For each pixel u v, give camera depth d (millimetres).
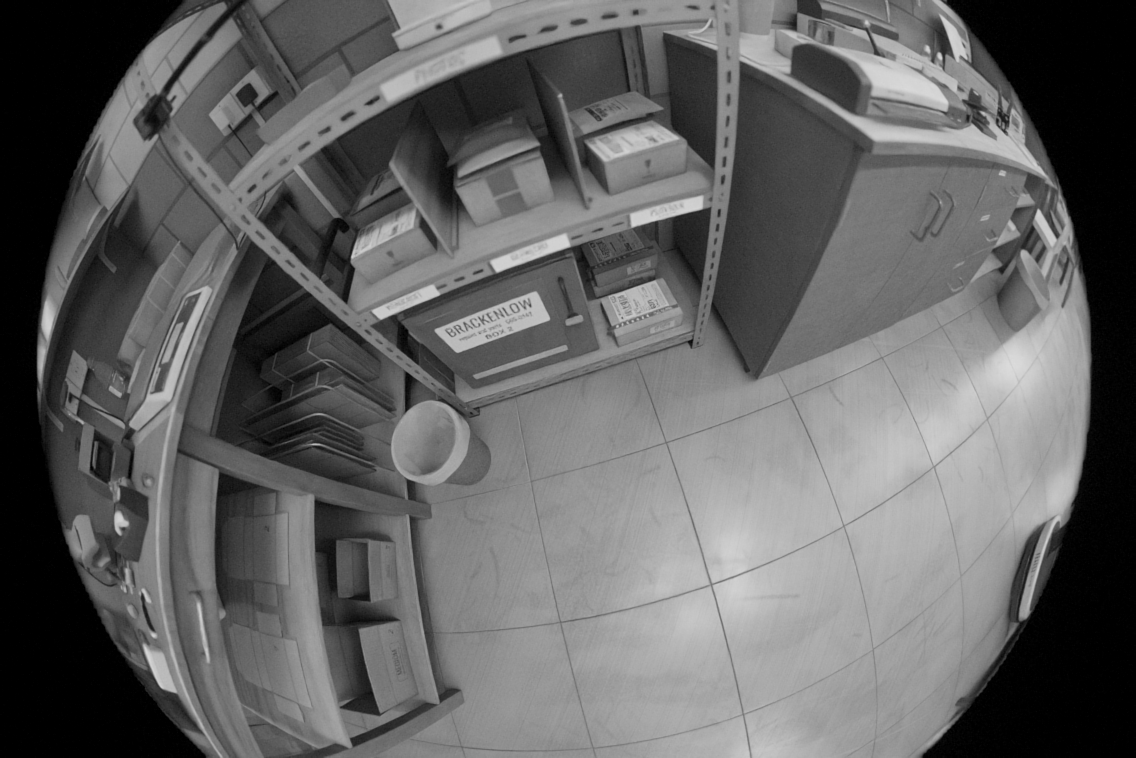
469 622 800
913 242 447
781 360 780
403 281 600
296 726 311
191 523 284
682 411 949
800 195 440
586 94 691
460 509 965
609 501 884
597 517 871
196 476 325
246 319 967
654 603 733
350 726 638
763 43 444
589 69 634
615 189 561
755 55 403
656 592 746
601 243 1020
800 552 691
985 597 333
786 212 496
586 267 1082
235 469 408
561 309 787
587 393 1045
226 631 436
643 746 536
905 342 835
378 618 727
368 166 712
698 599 711
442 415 904
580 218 560
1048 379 448
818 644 556
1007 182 258
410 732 452
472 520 942
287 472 524
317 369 980
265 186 336
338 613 748
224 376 891
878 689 399
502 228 597
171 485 258
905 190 329
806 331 669
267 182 333
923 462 664
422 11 404
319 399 831
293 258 453
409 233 559
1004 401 584
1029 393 516
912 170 294
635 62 615
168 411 309
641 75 646
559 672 691
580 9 266
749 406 905
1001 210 352
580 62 616
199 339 369
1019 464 457
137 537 199
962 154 228
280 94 434
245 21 243
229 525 577
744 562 724
